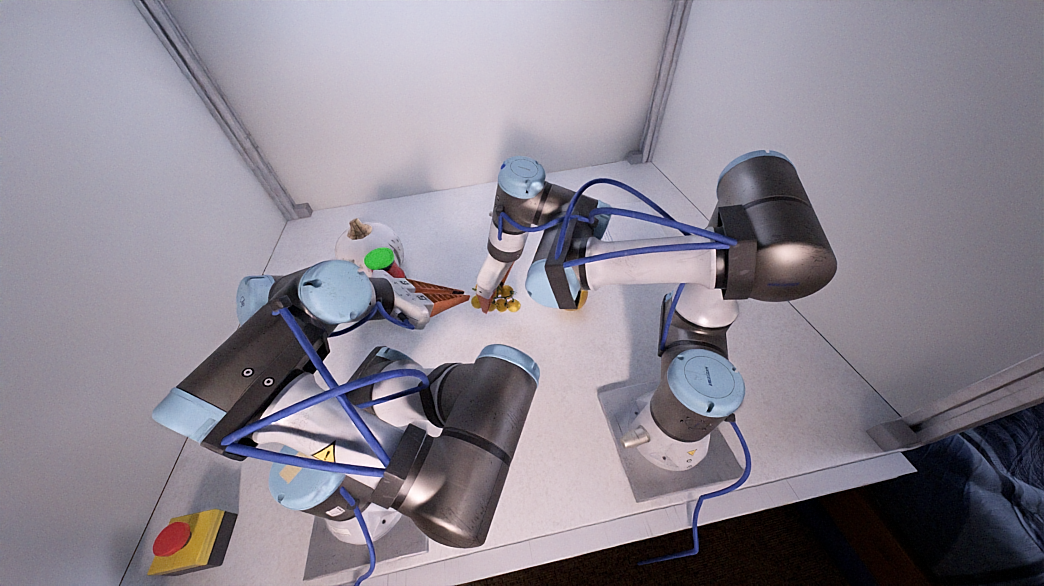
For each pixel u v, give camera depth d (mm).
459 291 629
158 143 708
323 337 322
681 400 431
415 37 870
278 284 351
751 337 713
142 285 622
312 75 889
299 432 266
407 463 268
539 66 970
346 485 409
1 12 492
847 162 598
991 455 656
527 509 535
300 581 495
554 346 733
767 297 307
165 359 639
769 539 1030
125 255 602
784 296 299
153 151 693
